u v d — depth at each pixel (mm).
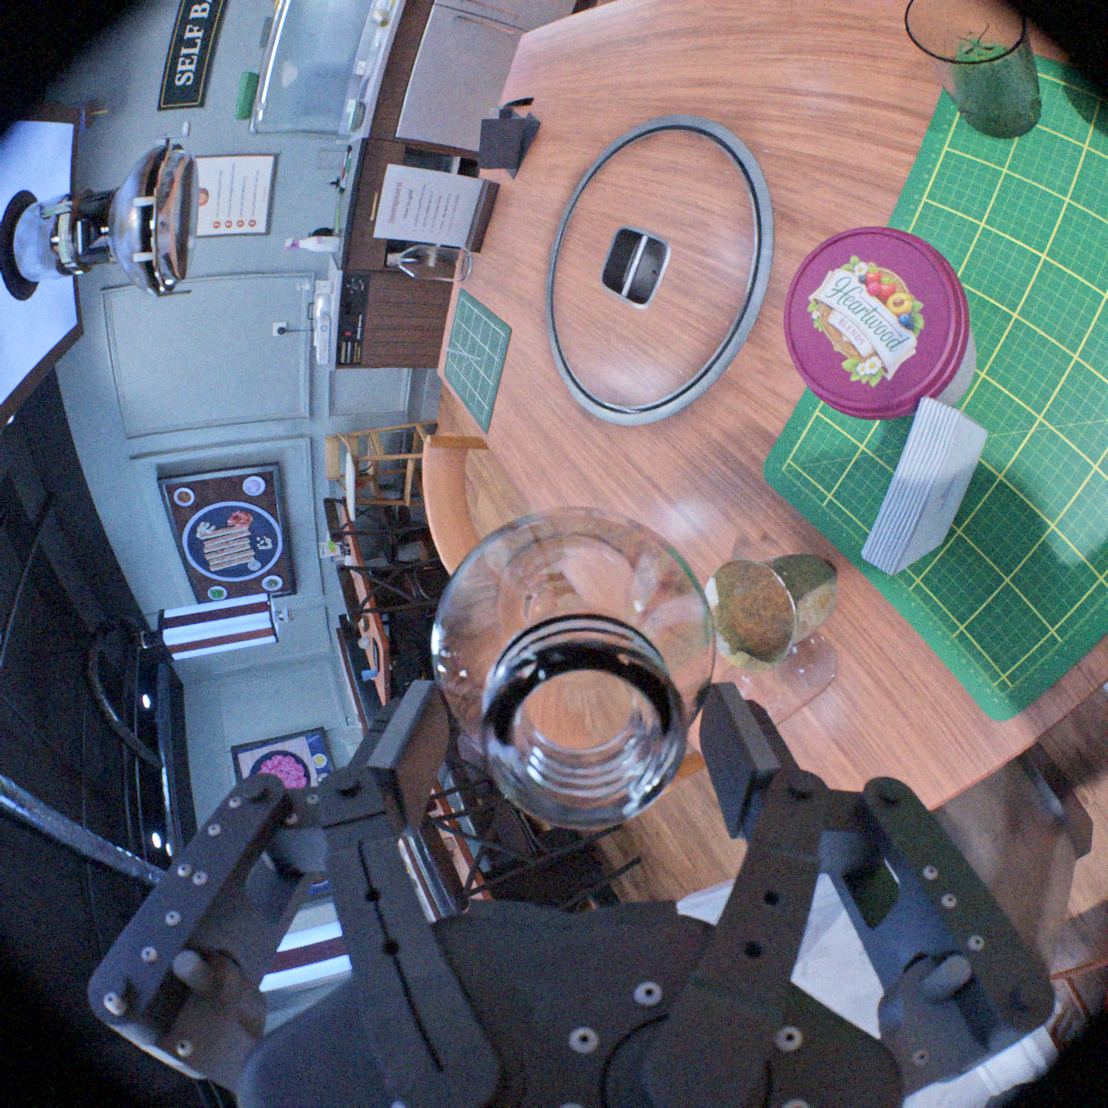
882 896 64
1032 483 207
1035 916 341
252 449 2734
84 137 846
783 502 388
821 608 302
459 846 1863
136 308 1685
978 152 165
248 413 2553
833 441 334
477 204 753
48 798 1446
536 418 721
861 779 340
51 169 144
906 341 185
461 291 907
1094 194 109
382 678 2776
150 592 2897
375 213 1618
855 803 74
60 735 1828
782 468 380
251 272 1979
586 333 584
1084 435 170
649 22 348
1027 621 218
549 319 648
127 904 1803
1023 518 216
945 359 168
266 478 2873
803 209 303
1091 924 393
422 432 3179
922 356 180
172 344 1963
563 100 520
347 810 70
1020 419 207
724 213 370
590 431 610
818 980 302
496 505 2658
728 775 96
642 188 447
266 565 3353
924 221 223
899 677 310
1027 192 150
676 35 328
